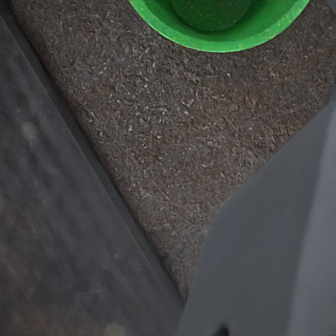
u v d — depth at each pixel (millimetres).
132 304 362
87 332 362
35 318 359
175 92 370
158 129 371
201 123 373
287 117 377
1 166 349
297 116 377
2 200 351
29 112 347
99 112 368
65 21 361
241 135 376
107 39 364
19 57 344
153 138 372
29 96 346
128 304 362
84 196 354
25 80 345
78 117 367
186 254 380
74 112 366
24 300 357
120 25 364
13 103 346
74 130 352
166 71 368
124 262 359
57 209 353
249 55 371
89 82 365
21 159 349
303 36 373
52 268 357
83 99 366
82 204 354
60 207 353
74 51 363
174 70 369
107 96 367
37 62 348
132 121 370
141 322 364
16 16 358
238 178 378
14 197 351
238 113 374
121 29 364
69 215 354
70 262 357
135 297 362
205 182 377
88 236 356
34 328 359
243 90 373
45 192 352
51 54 362
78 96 366
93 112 367
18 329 358
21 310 358
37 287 357
